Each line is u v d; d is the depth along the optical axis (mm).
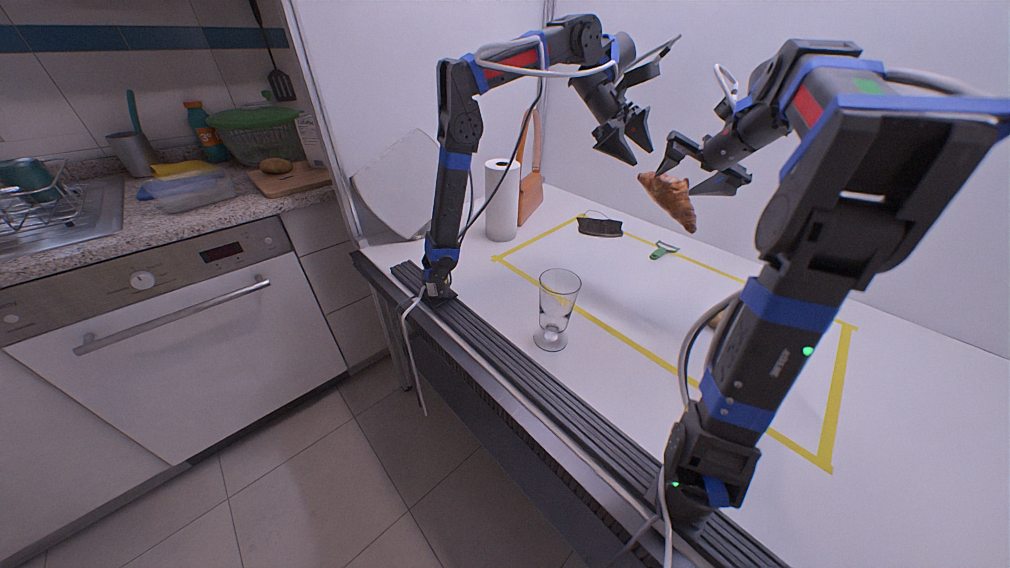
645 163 1040
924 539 407
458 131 512
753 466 329
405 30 798
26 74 841
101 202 855
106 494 945
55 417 784
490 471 1171
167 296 818
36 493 826
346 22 709
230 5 1035
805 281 261
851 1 615
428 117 947
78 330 731
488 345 629
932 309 705
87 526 1003
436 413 1346
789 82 346
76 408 804
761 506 436
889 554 395
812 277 258
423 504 1082
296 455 1197
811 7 655
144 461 977
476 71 478
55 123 909
